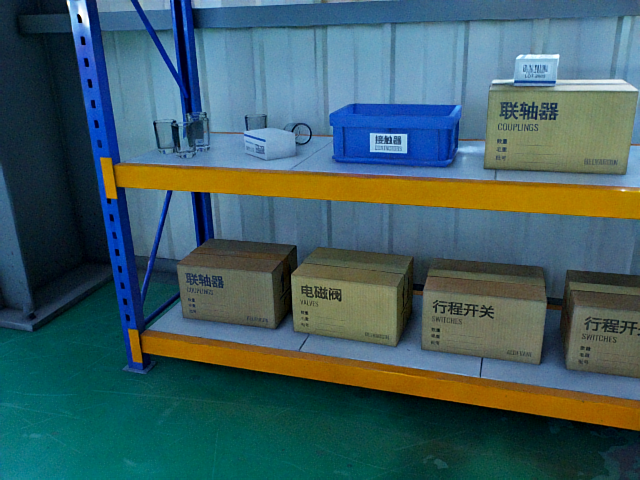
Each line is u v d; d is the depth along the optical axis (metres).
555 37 1.721
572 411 1.369
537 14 1.567
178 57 1.859
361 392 1.608
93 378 1.711
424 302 1.525
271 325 1.703
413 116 1.363
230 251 1.799
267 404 1.571
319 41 1.917
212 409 1.558
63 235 2.357
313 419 1.506
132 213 2.401
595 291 1.468
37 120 2.180
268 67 2.016
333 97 1.983
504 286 1.513
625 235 1.849
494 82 1.432
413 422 1.483
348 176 1.343
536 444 1.394
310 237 2.190
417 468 1.332
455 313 1.509
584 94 1.248
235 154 1.597
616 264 1.888
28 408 1.586
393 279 1.575
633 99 1.223
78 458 1.397
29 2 2.101
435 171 1.358
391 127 1.386
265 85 2.039
